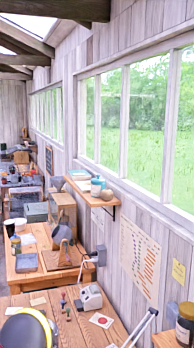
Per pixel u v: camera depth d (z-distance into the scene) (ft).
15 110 19.971
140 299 4.517
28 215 9.273
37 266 6.276
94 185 5.138
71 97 7.973
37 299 5.746
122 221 5.020
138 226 4.439
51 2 4.713
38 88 14.119
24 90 19.859
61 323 5.119
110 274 5.769
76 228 7.493
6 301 5.690
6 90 19.535
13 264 6.597
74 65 7.480
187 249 3.273
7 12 4.624
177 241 3.455
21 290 6.259
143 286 4.382
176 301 3.548
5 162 18.597
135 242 4.565
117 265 5.376
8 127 20.079
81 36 6.740
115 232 5.378
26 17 8.375
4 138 20.160
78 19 4.961
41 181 13.891
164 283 3.796
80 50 6.884
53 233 6.778
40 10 4.693
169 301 3.703
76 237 7.549
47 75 11.456
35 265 6.537
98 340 4.752
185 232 3.373
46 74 11.667
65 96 8.663
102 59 5.511
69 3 4.793
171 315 3.478
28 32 9.422
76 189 5.738
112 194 4.984
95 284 6.262
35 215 9.339
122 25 4.579
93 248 6.789
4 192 13.291
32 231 8.365
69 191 8.880
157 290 3.977
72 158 8.266
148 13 3.798
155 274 4.006
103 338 4.794
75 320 5.194
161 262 3.840
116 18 4.785
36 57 10.351
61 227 6.564
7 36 9.946
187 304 2.891
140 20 4.014
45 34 9.182
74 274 6.379
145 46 4.057
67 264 6.415
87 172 6.594
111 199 5.017
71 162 8.411
